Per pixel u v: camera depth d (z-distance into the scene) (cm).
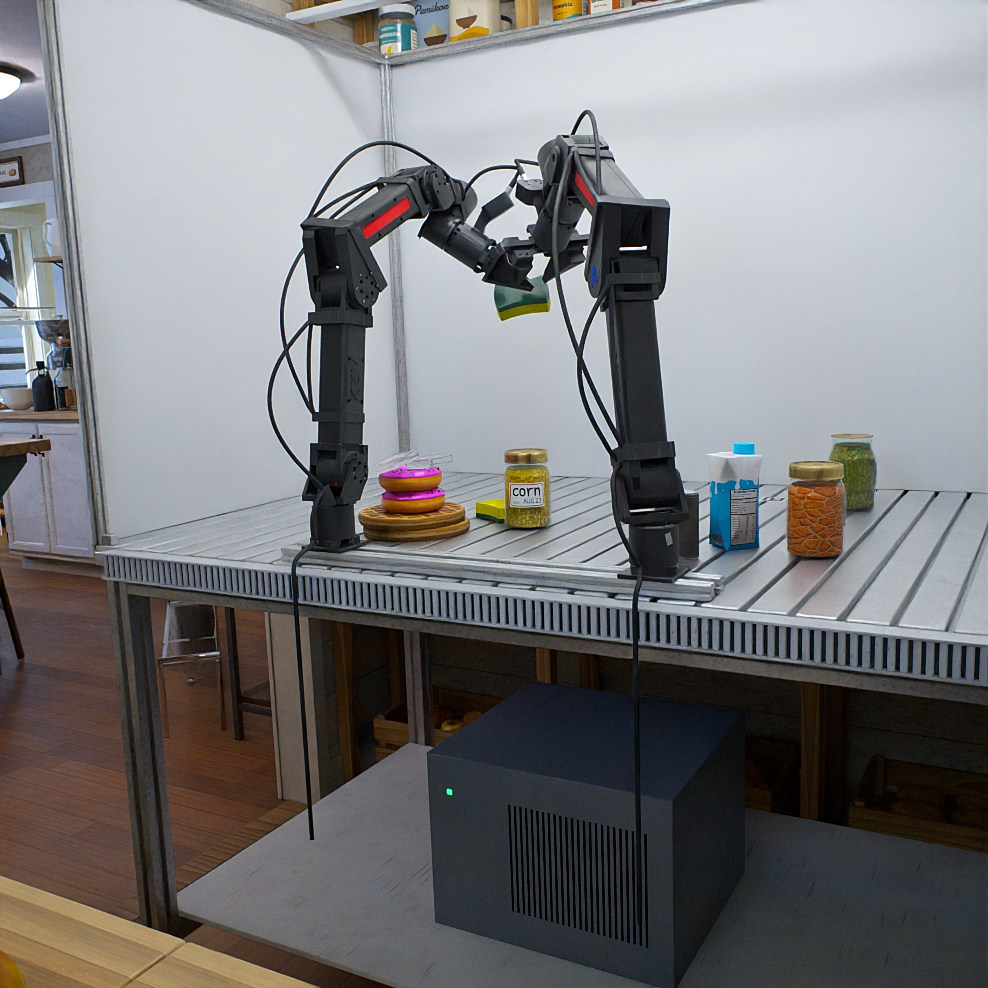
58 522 550.9
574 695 194.8
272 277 204.9
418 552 144.7
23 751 318.7
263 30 199.5
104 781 294.5
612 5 216.6
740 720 180.7
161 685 322.3
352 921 177.0
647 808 152.4
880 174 187.6
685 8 199.2
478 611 131.5
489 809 166.4
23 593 525.1
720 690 255.2
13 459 370.7
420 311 239.8
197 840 257.5
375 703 294.0
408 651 249.8
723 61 197.9
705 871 166.3
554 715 185.0
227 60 191.5
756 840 199.6
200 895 187.2
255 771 297.5
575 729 178.2
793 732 247.8
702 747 168.6
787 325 199.8
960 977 156.0
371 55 226.7
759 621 113.6
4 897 62.4
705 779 164.0
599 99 211.0
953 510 172.0
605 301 129.1
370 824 212.0
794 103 192.9
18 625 464.5
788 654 113.0
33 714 350.7
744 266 202.0
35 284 781.1
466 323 234.3
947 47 179.3
